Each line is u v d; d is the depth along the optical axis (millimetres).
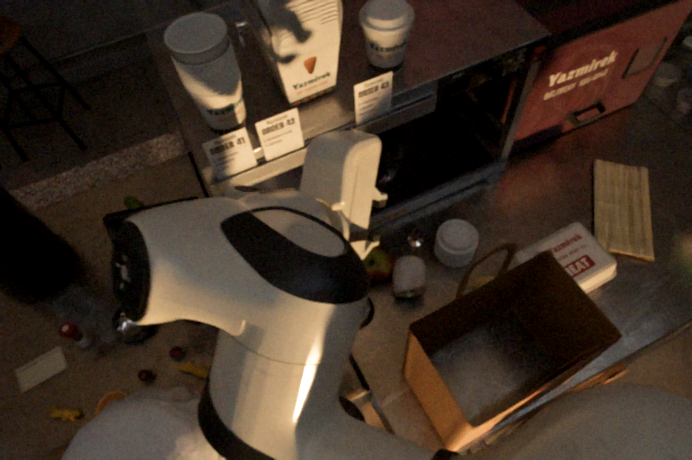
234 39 868
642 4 974
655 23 1005
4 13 2335
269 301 299
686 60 1318
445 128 1173
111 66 2760
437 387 718
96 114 2603
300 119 759
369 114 770
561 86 1031
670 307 961
